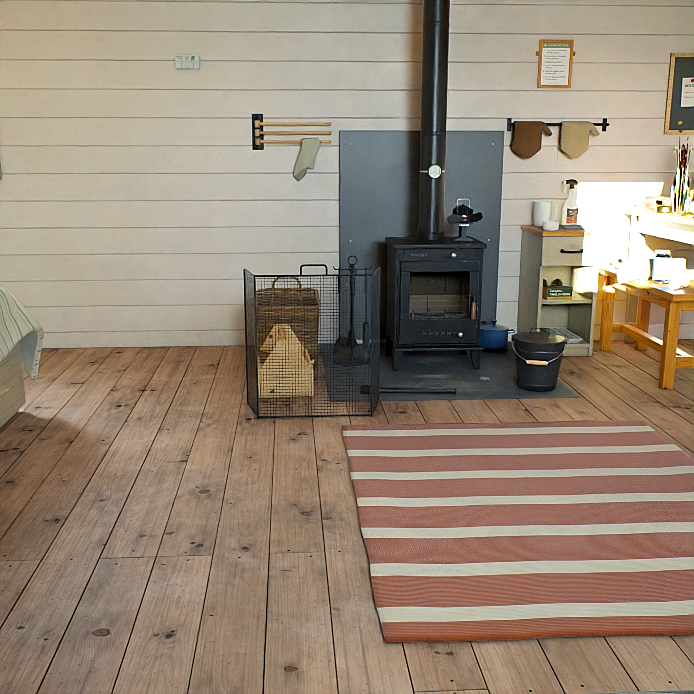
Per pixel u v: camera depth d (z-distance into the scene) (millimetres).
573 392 3667
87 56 4188
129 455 2918
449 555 2180
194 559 2170
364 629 1852
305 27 4217
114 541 2271
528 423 3230
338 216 4448
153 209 4384
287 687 1651
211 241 4439
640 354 4368
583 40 4312
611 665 1720
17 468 2799
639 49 4339
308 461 2860
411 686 1654
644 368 4085
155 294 4489
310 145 4284
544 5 4262
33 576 2084
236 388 3744
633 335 4269
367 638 1818
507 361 4198
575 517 2406
